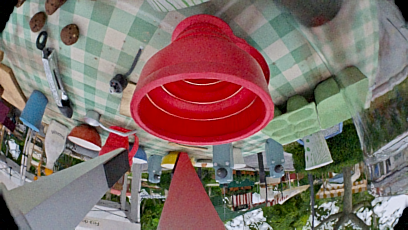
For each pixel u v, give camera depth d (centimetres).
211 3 9.4
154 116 10.7
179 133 12.1
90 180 5.0
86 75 15.3
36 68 10.8
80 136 25.9
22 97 14.2
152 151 49.9
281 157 34.7
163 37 12.3
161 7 5.8
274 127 24.6
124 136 31.2
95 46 11.7
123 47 12.7
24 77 10.8
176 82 12.9
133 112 7.5
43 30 6.6
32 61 9.3
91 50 12.0
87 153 484.7
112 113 25.1
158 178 49.5
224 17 10.6
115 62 14.3
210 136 12.3
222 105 13.1
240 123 11.6
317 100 16.7
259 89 5.7
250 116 10.8
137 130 32.4
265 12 9.8
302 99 18.8
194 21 10.7
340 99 20.2
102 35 10.8
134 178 343.3
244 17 10.5
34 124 13.9
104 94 19.6
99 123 25.0
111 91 15.1
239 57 6.0
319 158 25.4
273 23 10.6
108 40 11.5
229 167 31.3
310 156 27.8
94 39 10.9
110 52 12.9
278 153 35.4
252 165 552.0
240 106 12.0
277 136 27.9
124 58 14.0
